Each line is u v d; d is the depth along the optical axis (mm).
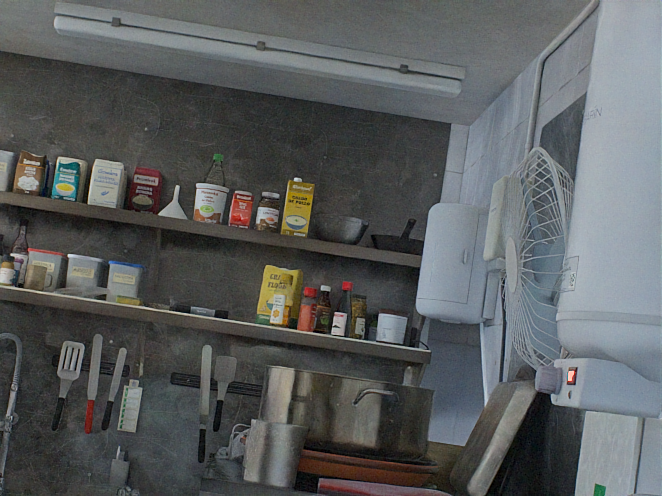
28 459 5069
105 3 4254
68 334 5117
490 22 3831
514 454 3245
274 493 2928
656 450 2074
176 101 5216
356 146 5248
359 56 4352
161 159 5194
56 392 5096
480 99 4800
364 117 5259
